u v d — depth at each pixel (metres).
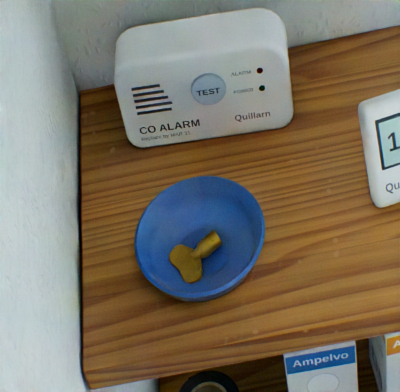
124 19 0.738
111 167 0.725
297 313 0.630
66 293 0.627
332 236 0.659
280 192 0.687
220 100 0.695
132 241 0.683
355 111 0.718
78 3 0.725
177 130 0.716
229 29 0.679
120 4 0.729
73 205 0.694
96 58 0.759
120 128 0.745
